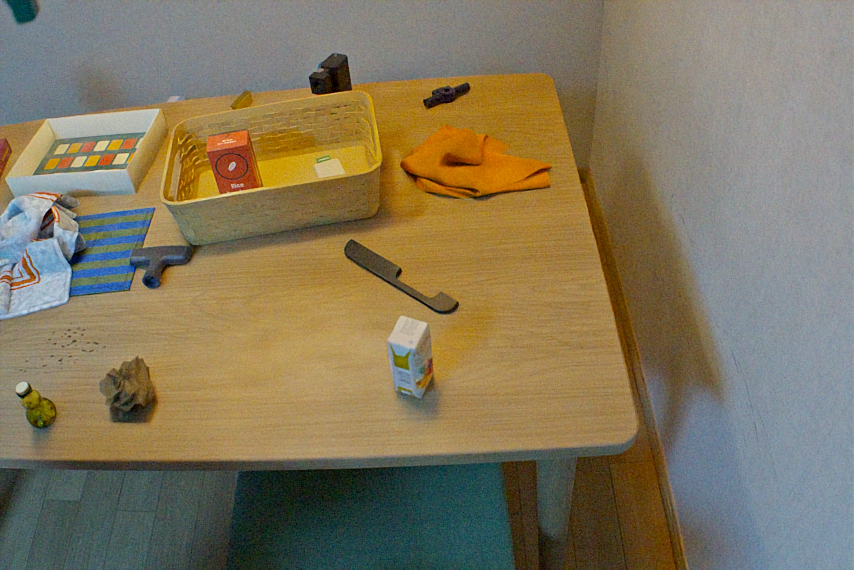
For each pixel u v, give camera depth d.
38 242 1.028
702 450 1.249
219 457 0.830
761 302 0.969
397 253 1.042
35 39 1.807
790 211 0.859
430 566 0.989
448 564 0.990
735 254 1.059
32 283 1.044
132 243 1.095
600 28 1.845
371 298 0.986
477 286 0.988
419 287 0.994
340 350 0.928
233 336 0.956
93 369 0.931
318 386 0.892
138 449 0.842
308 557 1.005
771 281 0.932
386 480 1.088
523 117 1.253
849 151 0.701
